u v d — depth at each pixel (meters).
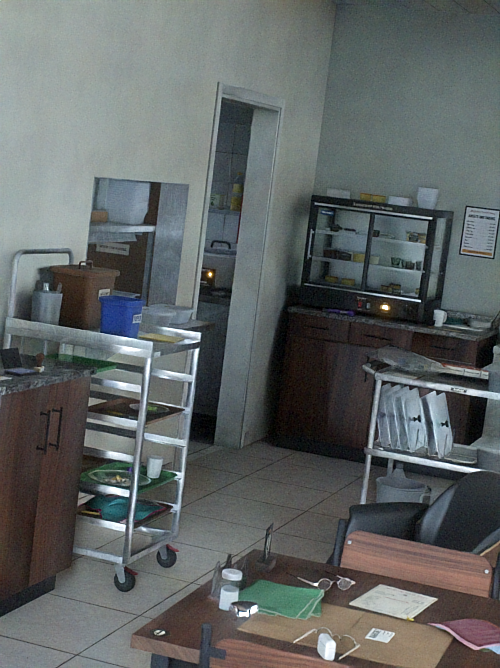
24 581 5.084
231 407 8.582
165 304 7.184
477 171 8.850
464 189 8.887
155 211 7.638
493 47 8.759
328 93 9.148
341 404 8.561
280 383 9.212
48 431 4.994
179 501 5.911
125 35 6.266
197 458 8.179
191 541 6.386
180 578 5.804
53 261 5.953
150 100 6.622
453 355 8.300
